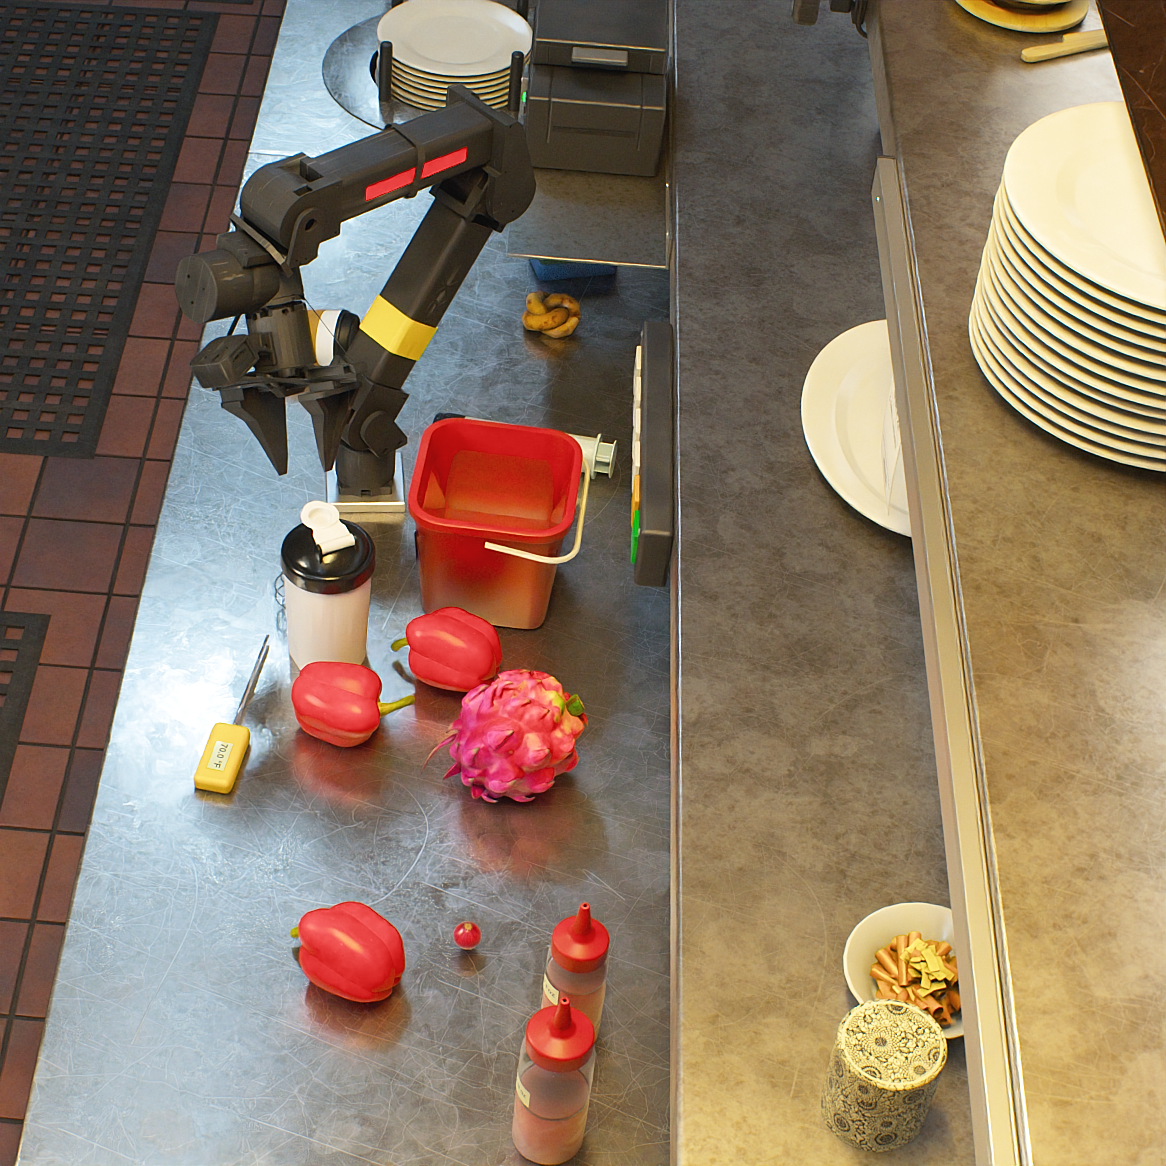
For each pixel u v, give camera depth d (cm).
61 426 381.0
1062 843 139.2
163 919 198.5
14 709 335.3
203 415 246.7
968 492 161.9
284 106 291.2
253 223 208.5
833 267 237.2
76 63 461.7
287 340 210.5
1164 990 131.7
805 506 210.2
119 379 391.8
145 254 417.0
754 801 184.2
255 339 210.1
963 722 146.7
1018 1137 124.4
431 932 200.2
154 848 204.1
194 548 232.0
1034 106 200.2
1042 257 158.3
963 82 201.9
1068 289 157.7
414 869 205.1
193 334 402.1
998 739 145.0
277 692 218.9
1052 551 158.2
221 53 469.9
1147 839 140.0
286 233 205.6
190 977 194.4
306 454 243.6
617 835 209.9
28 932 307.9
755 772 186.4
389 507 237.7
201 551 231.7
